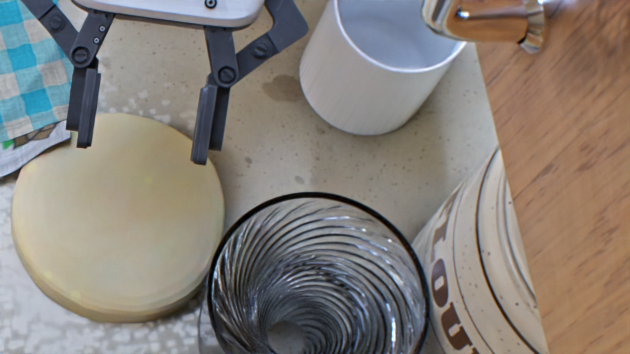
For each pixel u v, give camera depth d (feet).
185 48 3.275
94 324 3.089
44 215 3.071
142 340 3.084
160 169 3.109
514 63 1.432
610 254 1.284
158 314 3.068
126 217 3.075
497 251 2.521
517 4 1.358
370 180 3.205
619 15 1.221
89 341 3.076
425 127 3.245
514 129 1.449
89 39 2.643
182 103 3.238
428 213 3.189
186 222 3.080
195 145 2.639
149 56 3.266
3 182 3.169
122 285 3.038
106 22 2.639
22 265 3.116
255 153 3.212
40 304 3.094
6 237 3.132
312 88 3.197
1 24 3.258
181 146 3.132
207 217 3.088
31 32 3.256
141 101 3.235
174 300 3.047
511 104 1.449
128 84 3.245
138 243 3.061
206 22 2.619
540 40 1.356
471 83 3.280
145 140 3.128
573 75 1.314
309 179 3.200
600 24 1.255
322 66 3.104
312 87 3.195
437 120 3.251
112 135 3.130
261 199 3.182
